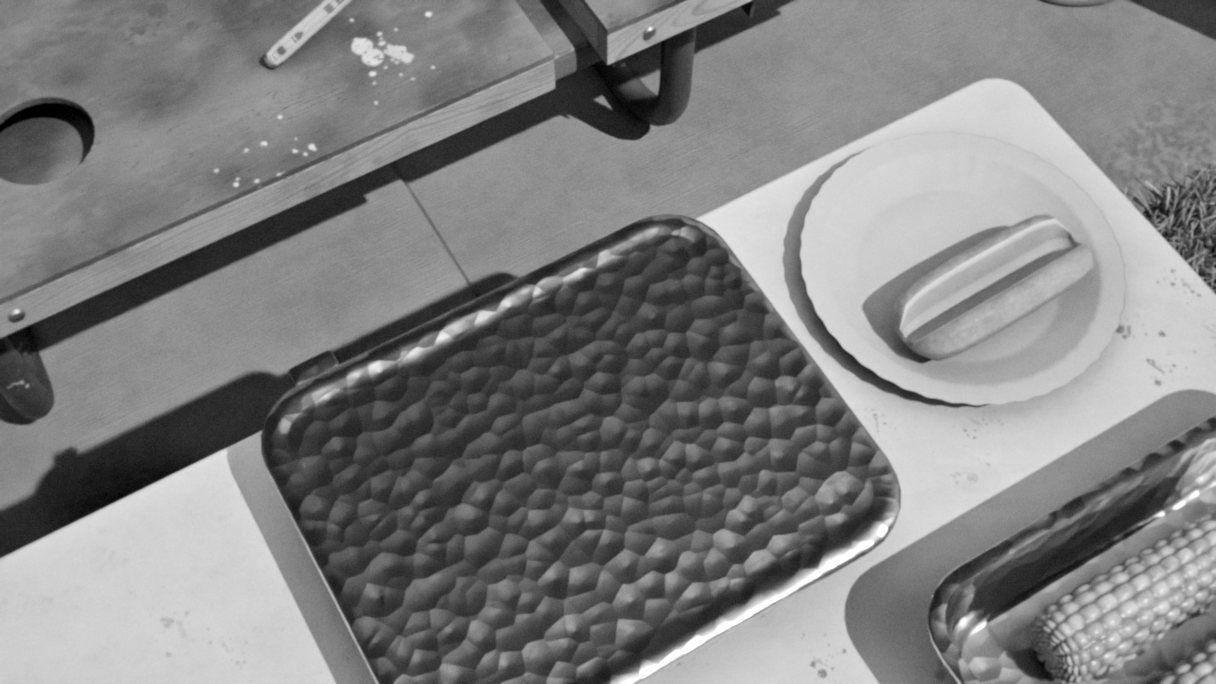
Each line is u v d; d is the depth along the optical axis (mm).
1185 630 890
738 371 907
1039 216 1000
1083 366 966
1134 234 1039
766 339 918
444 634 821
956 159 1057
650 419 890
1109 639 840
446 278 1883
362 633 819
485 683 808
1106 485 871
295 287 1876
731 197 1949
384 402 895
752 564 843
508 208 1939
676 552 847
